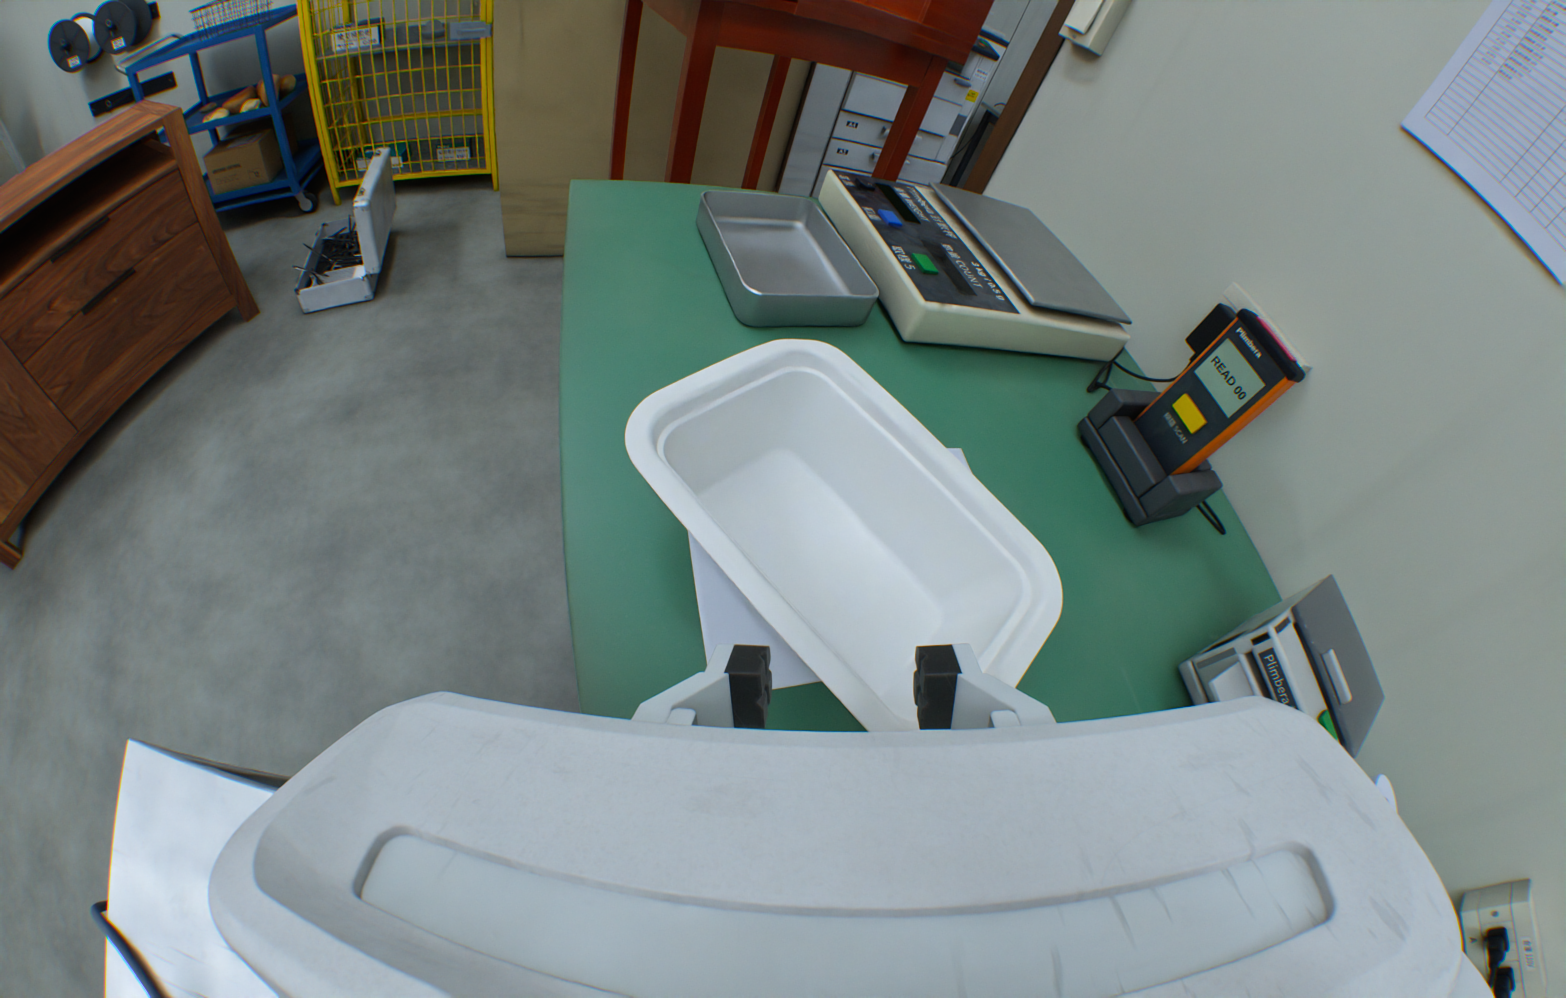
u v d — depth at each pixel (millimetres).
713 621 258
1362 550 329
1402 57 172
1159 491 355
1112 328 483
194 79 1022
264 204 1510
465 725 88
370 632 894
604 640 239
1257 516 444
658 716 106
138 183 600
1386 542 304
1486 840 144
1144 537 386
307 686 788
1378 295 285
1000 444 395
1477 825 159
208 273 962
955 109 1773
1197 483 352
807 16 596
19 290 379
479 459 1186
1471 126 139
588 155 1396
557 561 1107
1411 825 227
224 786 175
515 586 1048
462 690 899
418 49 1503
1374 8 171
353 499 1030
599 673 229
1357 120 246
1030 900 51
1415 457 272
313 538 949
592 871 59
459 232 1650
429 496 1096
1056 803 66
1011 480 375
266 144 1250
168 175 678
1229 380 310
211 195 1244
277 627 821
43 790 344
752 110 1393
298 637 830
